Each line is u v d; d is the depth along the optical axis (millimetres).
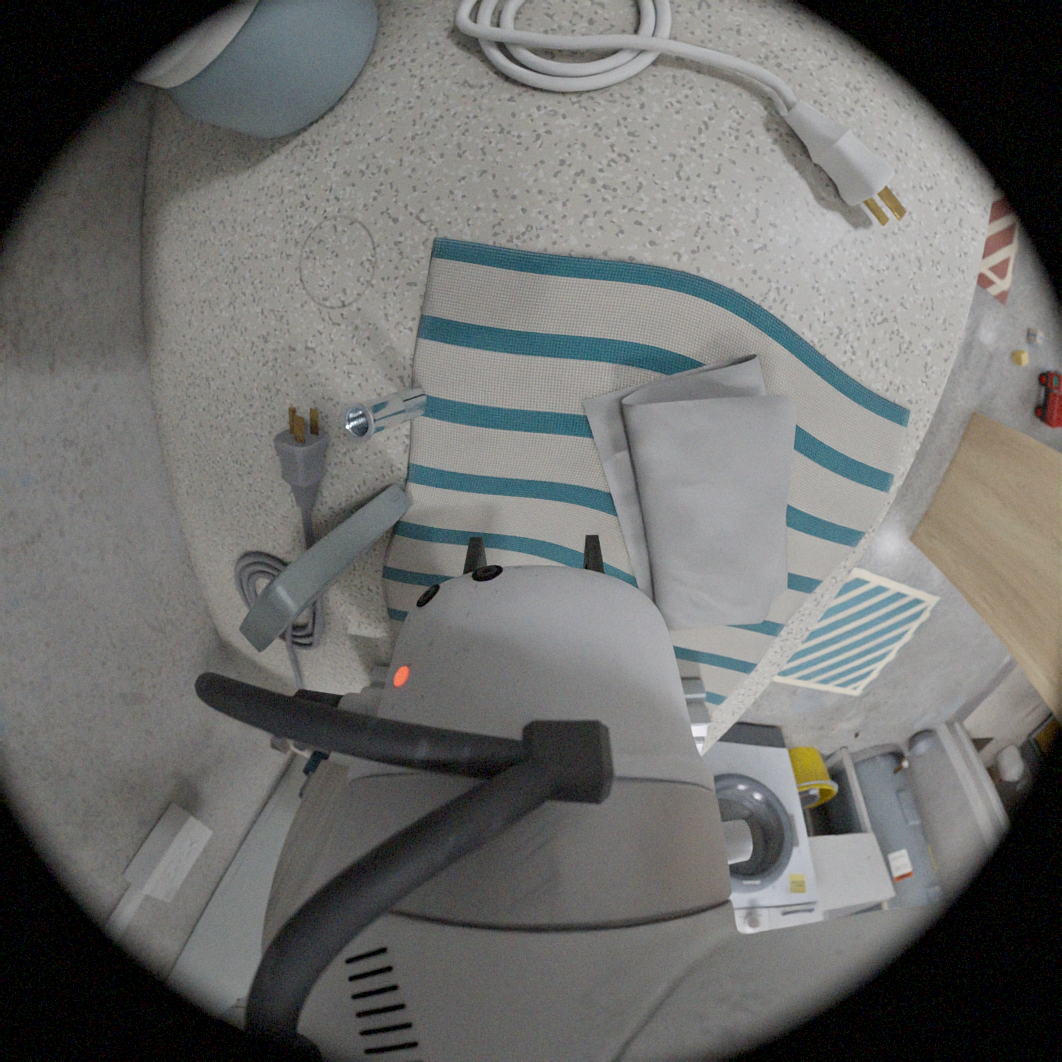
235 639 382
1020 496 549
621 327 169
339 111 134
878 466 166
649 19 88
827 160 100
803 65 84
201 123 136
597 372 182
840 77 80
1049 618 407
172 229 175
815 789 1327
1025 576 504
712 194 131
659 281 155
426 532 246
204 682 52
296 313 194
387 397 176
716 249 143
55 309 139
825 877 929
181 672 334
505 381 193
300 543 279
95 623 223
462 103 128
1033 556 488
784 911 776
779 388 164
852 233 120
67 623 195
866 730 1443
